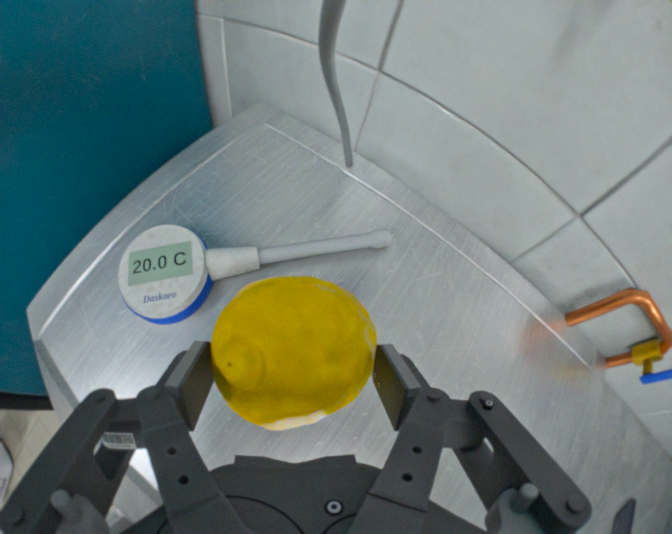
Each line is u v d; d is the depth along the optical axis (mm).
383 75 188
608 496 171
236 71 266
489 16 107
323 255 203
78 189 221
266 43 214
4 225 145
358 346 109
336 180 234
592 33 73
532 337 206
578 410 183
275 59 226
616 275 164
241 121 249
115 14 129
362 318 120
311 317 97
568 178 151
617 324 189
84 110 173
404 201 238
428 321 196
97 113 190
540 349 202
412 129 212
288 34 196
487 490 58
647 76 63
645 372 148
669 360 149
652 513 144
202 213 200
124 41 160
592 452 199
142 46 181
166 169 211
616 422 219
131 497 135
